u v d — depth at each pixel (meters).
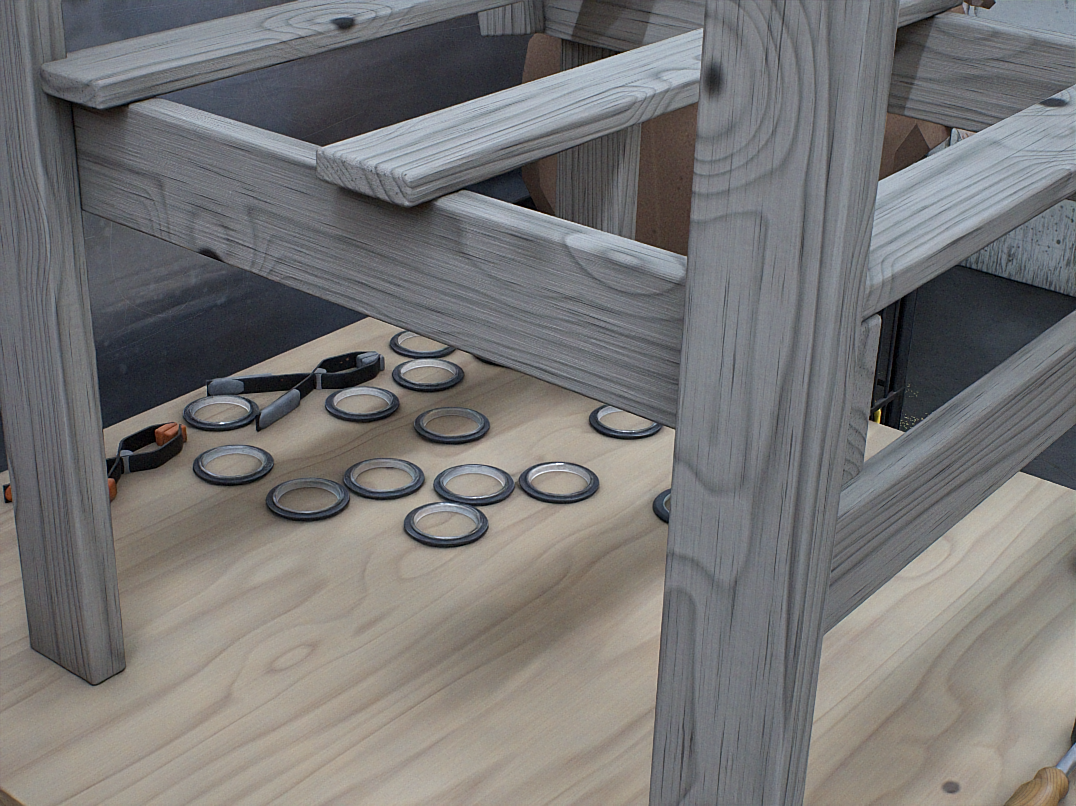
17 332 0.962
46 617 1.051
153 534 1.208
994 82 1.086
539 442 1.350
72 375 0.956
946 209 0.717
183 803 0.950
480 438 1.353
